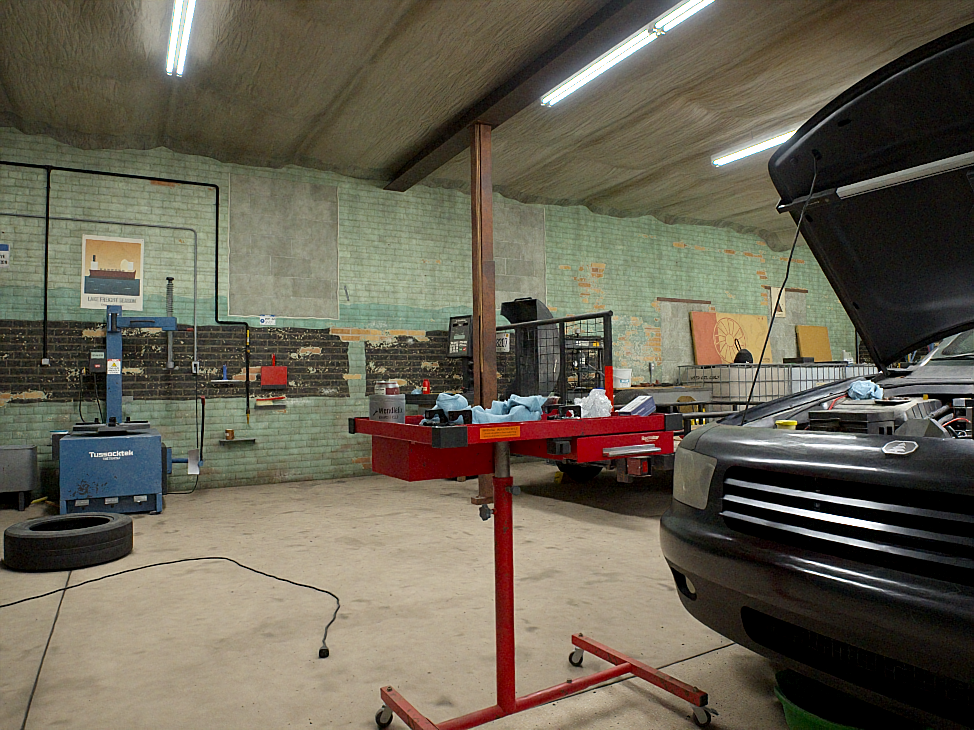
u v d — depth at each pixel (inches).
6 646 91.44
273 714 73.16
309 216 261.03
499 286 303.48
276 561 138.83
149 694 77.67
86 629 98.80
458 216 294.17
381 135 232.20
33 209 214.39
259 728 70.03
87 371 221.10
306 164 259.20
